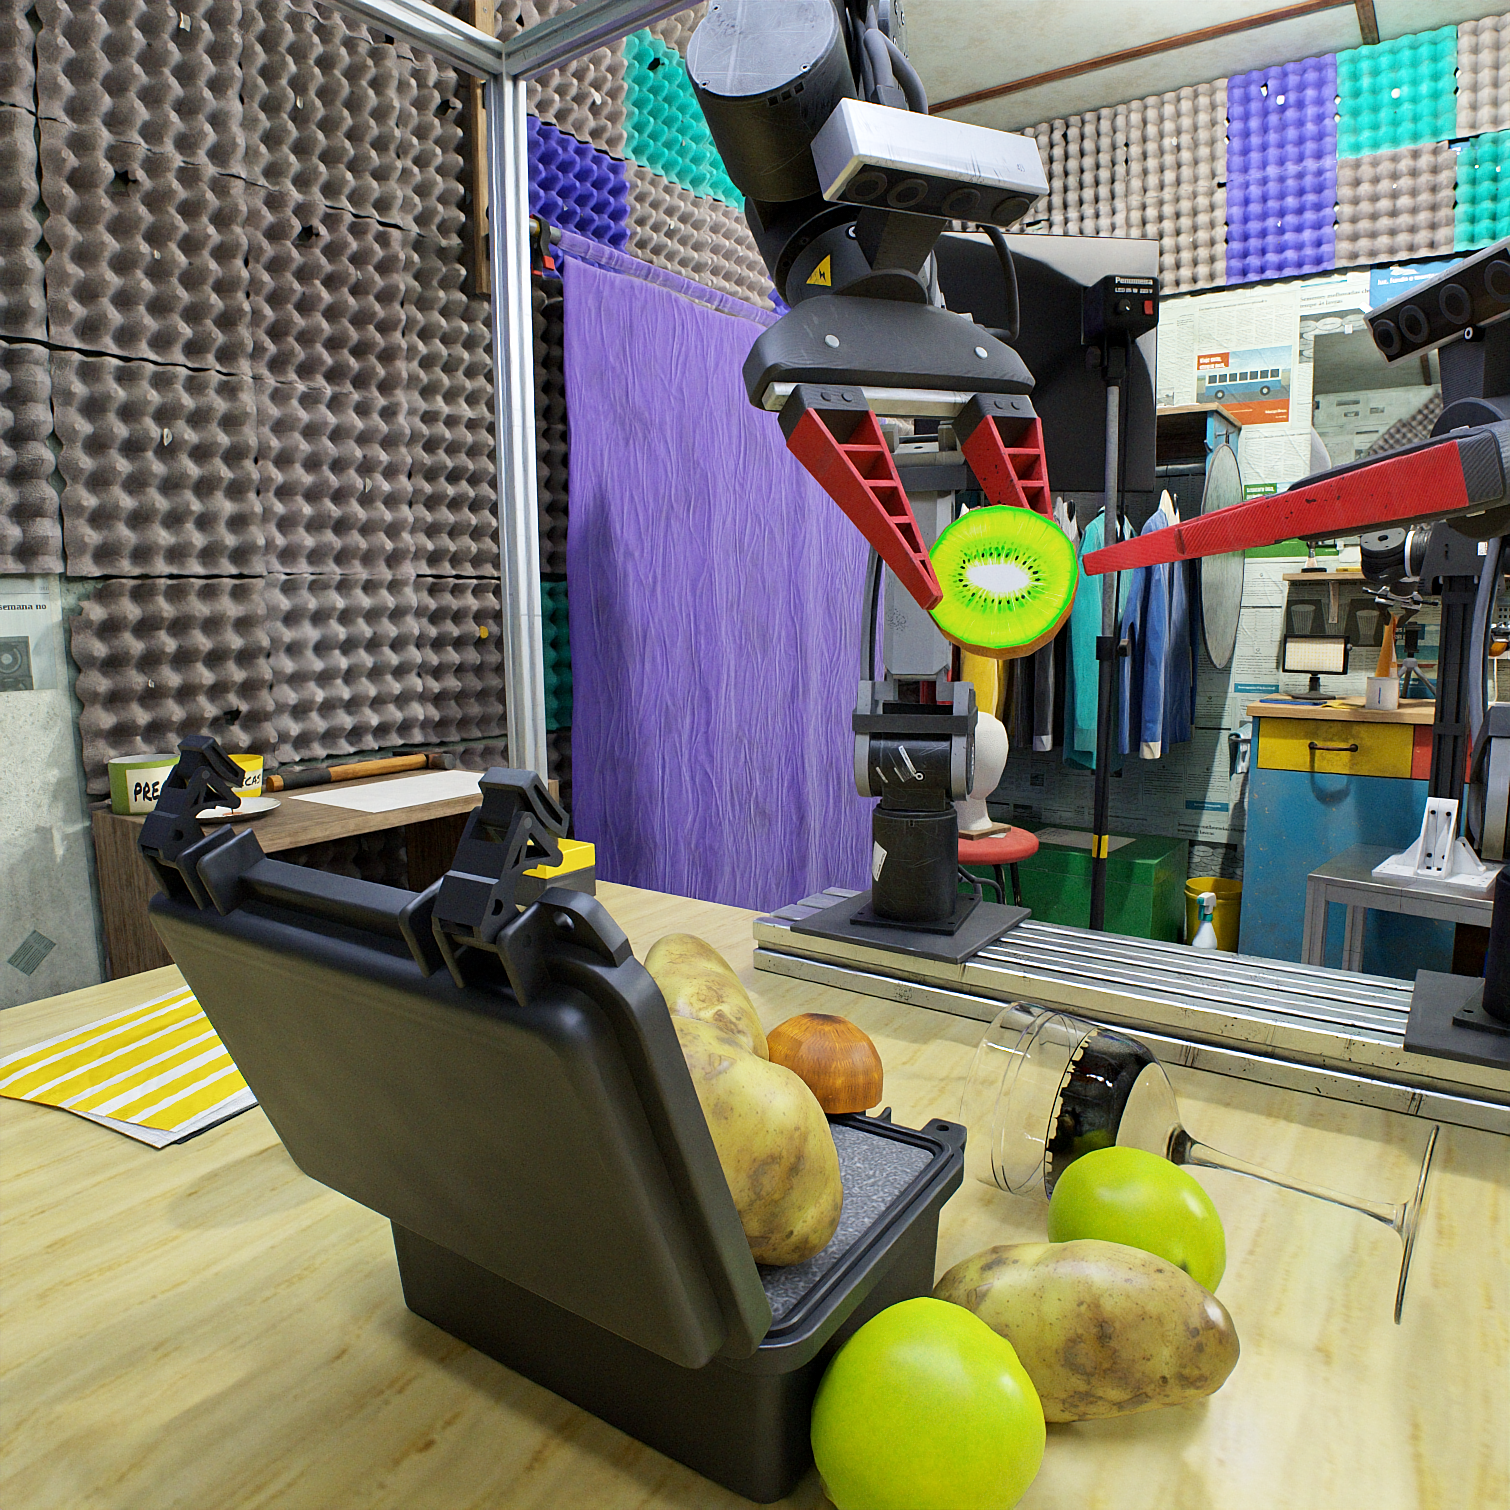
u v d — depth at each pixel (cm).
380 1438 34.2
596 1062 22.1
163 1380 36.6
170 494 146.5
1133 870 290.6
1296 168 277.9
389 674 178.3
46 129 127.4
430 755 171.4
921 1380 29.0
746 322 237.8
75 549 135.2
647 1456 33.5
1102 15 255.1
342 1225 46.9
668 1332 26.3
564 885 99.5
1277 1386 35.8
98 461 136.8
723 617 238.3
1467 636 209.3
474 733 193.7
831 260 40.4
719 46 36.9
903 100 37.0
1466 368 36.5
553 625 207.7
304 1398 36.0
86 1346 38.3
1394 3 243.7
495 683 196.0
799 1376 30.9
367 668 173.0
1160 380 309.6
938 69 284.0
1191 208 295.7
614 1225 24.6
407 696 182.1
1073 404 180.3
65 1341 38.5
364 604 171.1
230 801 30.7
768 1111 30.0
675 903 100.3
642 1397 33.2
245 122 148.6
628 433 208.2
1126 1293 33.2
